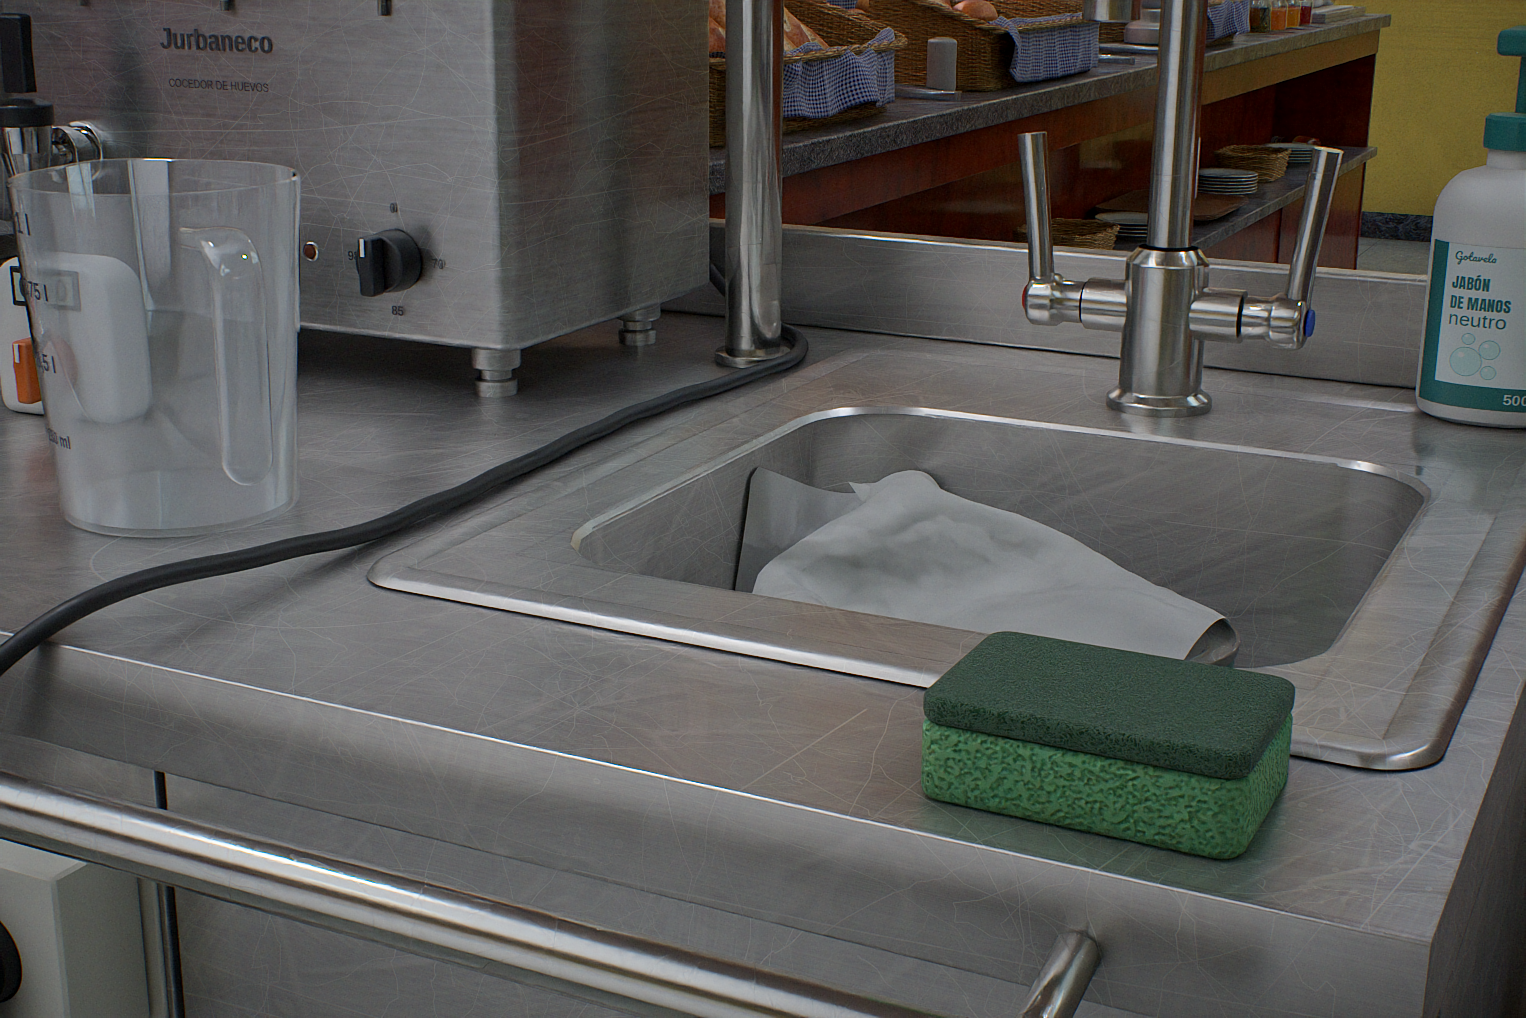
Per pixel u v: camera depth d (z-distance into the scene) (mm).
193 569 725
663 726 624
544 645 693
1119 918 532
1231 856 537
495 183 986
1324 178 955
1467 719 635
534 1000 677
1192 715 552
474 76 974
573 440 941
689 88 1132
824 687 657
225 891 597
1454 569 771
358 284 1039
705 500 910
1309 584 946
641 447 933
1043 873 539
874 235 1203
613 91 1059
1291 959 513
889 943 567
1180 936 525
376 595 743
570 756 603
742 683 660
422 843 681
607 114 1056
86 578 759
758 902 584
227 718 663
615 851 603
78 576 762
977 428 1005
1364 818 564
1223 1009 525
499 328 1006
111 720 688
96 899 725
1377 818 564
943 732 565
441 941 562
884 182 2861
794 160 2517
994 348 1178
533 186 1002
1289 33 5054
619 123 1069
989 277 1174
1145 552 979
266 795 664
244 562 743
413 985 700
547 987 551
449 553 781
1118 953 535
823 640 690
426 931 564
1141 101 3971
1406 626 708
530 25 980
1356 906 514
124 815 618
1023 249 1161
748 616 713
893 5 3285
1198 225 4649
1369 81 6228
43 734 706
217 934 739
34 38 1096
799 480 998
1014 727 554
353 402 1036
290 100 1028
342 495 870
